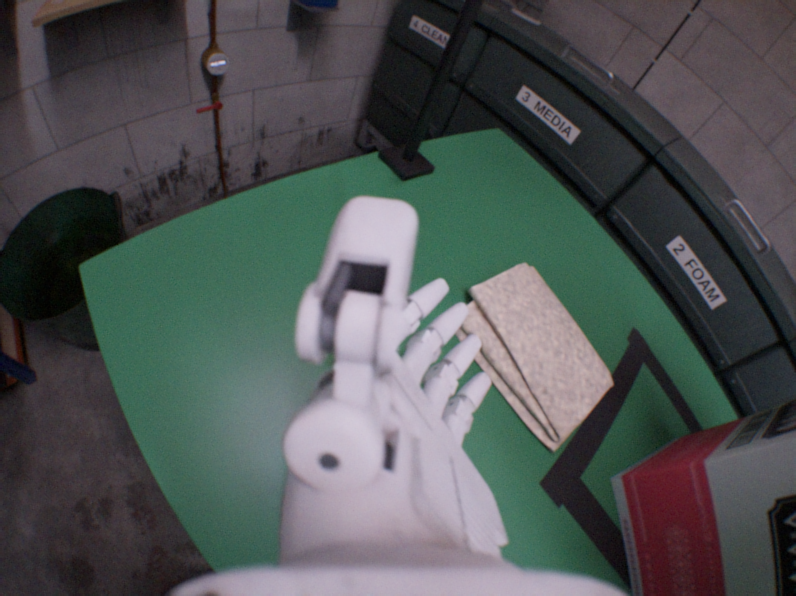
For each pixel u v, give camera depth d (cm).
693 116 84.1
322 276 6.0
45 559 44.8
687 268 61.6
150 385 22.2
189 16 60.4
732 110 71.1
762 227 78.7
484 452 27.9
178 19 59.1
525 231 45.5
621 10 82.4
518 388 30.6
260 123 109.3
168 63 67.9
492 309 33.6
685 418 38.0
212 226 31.1
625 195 67.5
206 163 107.3
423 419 8.4
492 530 7.8
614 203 70.9
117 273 25.4
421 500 5.2
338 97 122.1
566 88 65.7
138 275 26.1
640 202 65.2
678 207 58.1
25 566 40.1
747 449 16.4
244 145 112.9
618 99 60.9
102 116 65.2
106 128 68.9
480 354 32.5
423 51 89.1
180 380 23.3
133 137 78.1
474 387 17.9
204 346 25.3
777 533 11.7
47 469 58.1
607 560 24.8
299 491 5.5
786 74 48.4
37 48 37.1
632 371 38.8
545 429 29.7
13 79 37.1
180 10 57.3
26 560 41.3
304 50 93.8
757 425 20.0
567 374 32.4
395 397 7.6
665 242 64.0
